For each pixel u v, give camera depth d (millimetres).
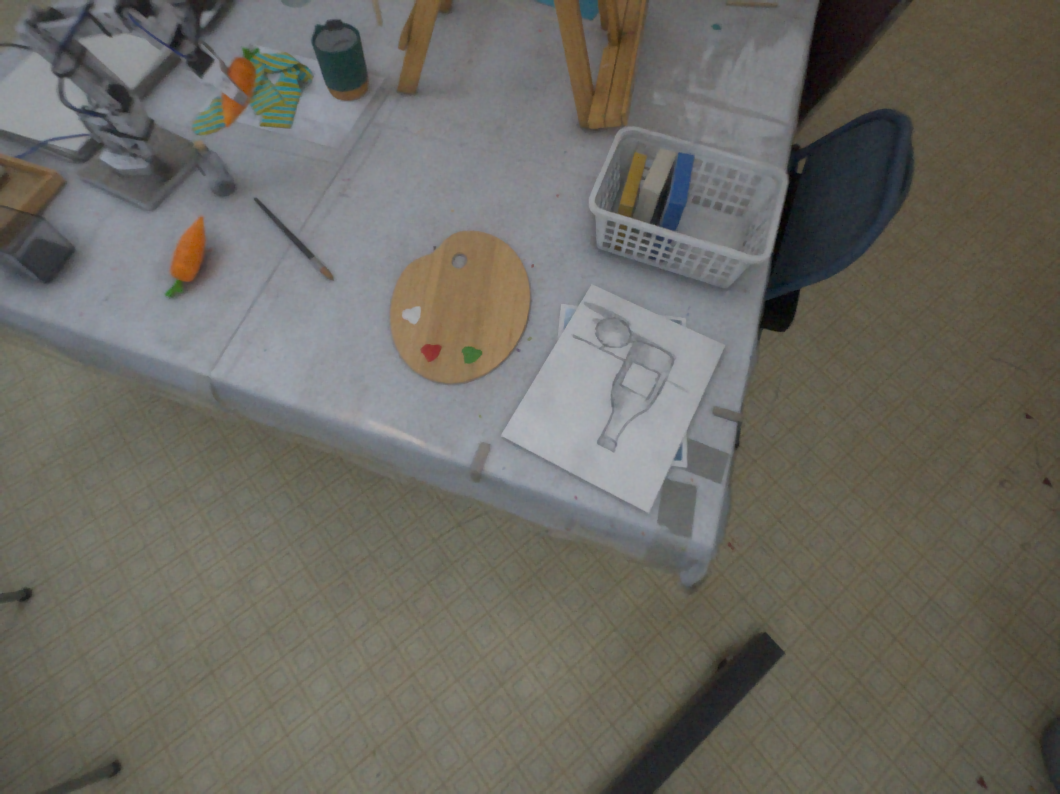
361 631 1405
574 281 970
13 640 1387
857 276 1873
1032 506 1557
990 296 1846
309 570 1464
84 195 1036
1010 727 1337
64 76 875
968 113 2200
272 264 977
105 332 917
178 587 1441
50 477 1556
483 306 940
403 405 871
